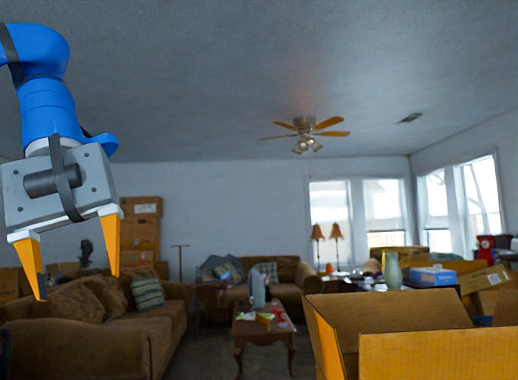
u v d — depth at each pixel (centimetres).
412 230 566.3
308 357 321.5
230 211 551.1
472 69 269.7
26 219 39.9
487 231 412.4
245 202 554.3
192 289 533.8
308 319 66.1
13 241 39.6
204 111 336.1
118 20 189.9
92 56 226.2
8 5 174.3
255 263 504.6
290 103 324.7
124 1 174.9
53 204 41.0
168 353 290.4
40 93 45.6
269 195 558.0
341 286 240.4
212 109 331.7
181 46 218.7
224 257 499.6
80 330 209.1
